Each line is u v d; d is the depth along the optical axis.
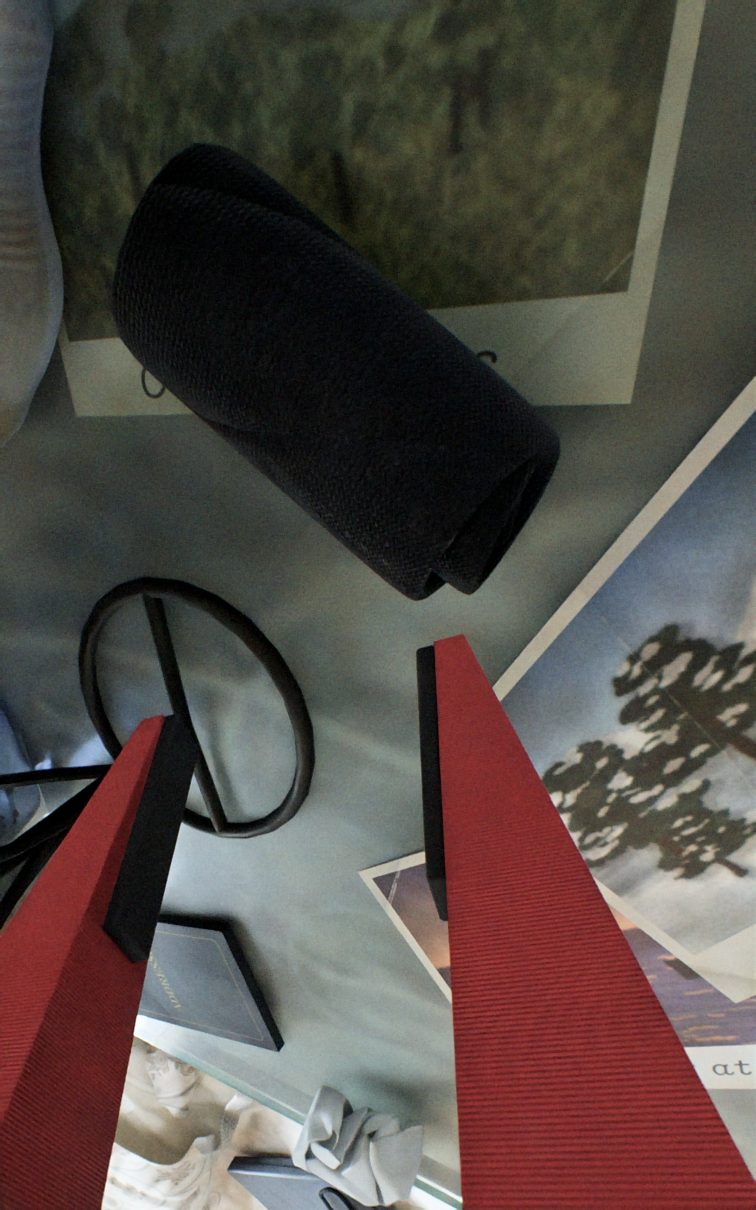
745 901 0.183
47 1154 0.058
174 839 0.083
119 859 0.075
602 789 0.187
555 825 0.054
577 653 0.170
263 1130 1.119
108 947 0.071
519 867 0.053
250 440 0.150
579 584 0.162
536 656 0.176
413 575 0.148
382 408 0.133
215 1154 1.198
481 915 0.051
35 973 0.065
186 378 0.149
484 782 0.060
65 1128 0.061
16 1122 0.056
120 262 0.140
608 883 0.202
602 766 0.183
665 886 0.193
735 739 0.163
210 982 0.347
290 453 0.146
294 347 0.134
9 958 0.068
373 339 0.131
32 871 0.202
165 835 0.081
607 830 0.192
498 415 0.132
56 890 0.073
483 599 0.184
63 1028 0.063
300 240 0.132
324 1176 0.343
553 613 0.177
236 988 0.337
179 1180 1.129
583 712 0.178
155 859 0.078
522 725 0.188
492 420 0.131
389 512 0.141
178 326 0.142
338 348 0.132
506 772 0.060
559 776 0.191
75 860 0.075
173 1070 0.938
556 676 0.176
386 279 0.135
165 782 0.083
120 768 0.085
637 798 0.183
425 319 0.134
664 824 0.183
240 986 0.334
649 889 0.196
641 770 0.178
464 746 0.064
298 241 0.131
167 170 0.132
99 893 0.071
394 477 0.137
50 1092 0.060
